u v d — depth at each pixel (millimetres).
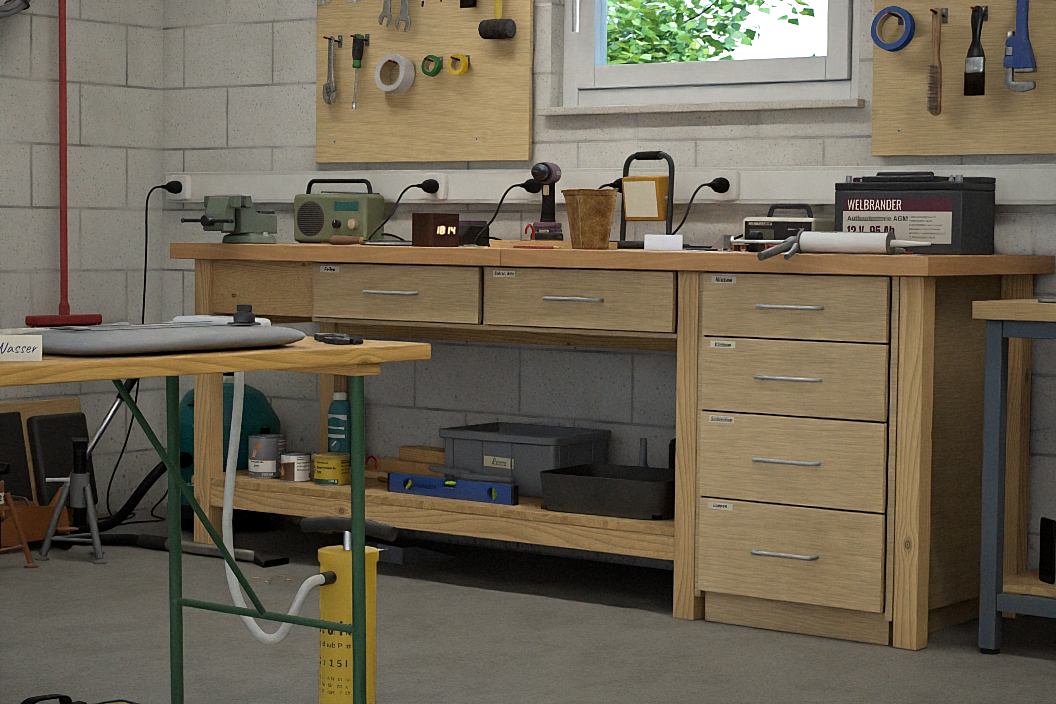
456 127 6507
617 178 6132
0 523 6000
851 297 5040
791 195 5826
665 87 6176
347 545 4004
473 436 6045
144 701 4371
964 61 5522
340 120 6780
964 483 5305
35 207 6880
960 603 5357
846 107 5733
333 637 3976
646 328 5382
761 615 5260
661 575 6051
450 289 5747
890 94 5649
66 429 6842
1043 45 5395
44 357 3081
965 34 5518
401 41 6621
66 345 3068
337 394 6623
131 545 6502
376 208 6572
